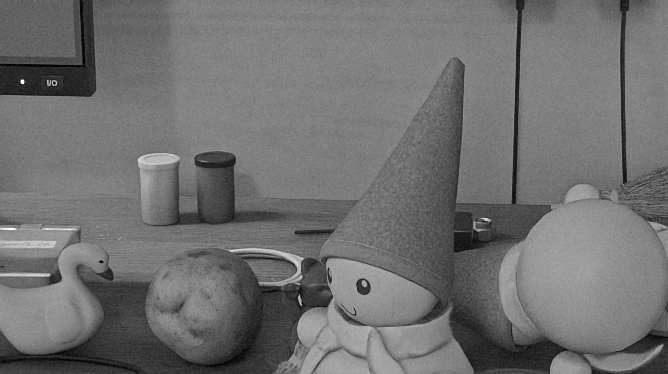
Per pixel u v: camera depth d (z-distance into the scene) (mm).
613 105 1283
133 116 1321
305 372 777
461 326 1001
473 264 940
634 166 1296
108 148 1332
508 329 920
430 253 744
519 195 1312
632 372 926
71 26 1035
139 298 1052
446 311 768
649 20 1260
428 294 749
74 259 938
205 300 899
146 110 1319
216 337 901
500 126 1296
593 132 1291
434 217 753
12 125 1333
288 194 1330
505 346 932
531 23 1269
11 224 1218
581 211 867
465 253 954
